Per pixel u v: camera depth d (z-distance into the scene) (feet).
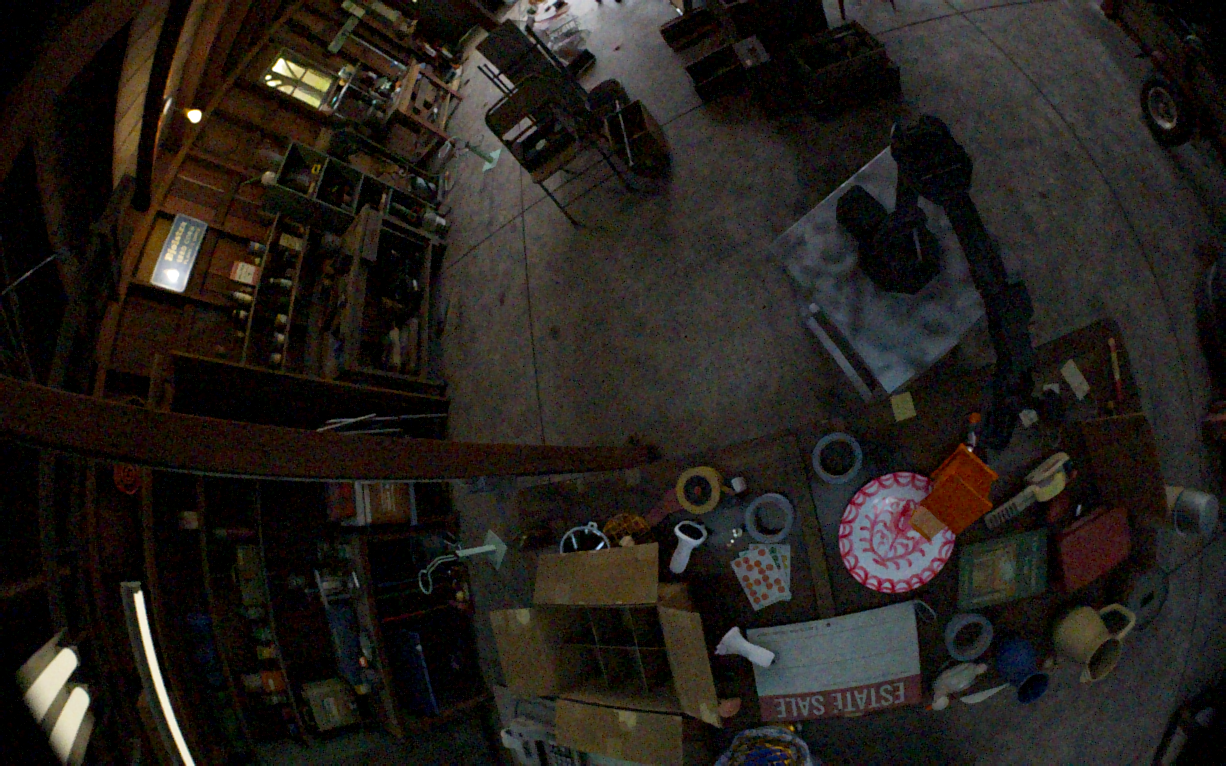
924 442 2.289
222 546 5.039
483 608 7.640
